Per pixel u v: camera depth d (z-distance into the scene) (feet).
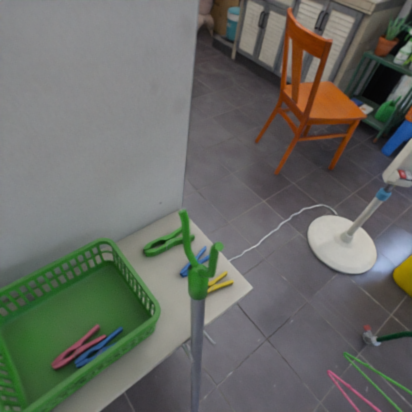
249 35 9.339
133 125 1.279
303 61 8.279
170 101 1.321
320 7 7.347
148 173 1.557
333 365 4.201
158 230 1.869
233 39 10.377
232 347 4.206
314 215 6.014
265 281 4.934
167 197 1.824
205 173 6.454
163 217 1.941
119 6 0.929
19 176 1.100
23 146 1.033
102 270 1.645
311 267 5.208
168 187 1.759
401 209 6.412
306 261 5.277
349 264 5.210
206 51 10.561
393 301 4.958
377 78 8.462
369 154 7.597
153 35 1.062
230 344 4.229
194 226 1.919
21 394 1.243
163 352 1.418
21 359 1.332
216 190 6.160
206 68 9.701
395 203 6.514
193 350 1.487
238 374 3.993
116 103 1.153
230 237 5.432
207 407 3.718
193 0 1.070
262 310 4.605
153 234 1.845
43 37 0.857
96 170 1.317
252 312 4.567
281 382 3.988
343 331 4.532
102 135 1.212
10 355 1.336
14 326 1.415
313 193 6.427
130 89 1.151
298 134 5.969
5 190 1.102
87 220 1.500
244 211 5.873
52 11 0.831
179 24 1.098
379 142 8.007
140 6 0.968
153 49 1.099
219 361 4.070
